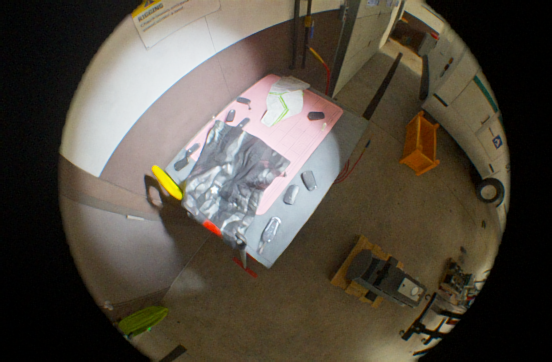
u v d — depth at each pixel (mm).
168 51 307
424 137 1808
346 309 1259
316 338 1147
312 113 656
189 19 270
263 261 494
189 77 442
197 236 1278
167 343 963
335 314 1245
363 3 771
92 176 272
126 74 238
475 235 1369
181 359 872
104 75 170
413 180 1705
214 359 976
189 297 1276
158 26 211
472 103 874
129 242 557
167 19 214
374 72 2386
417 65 2753
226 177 577
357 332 1142
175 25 252
